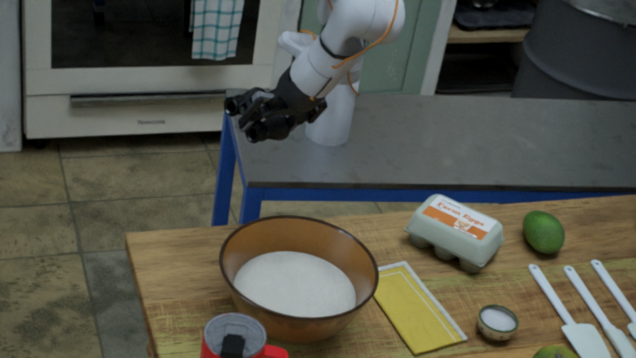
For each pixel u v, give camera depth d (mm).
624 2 3118
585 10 2994
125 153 3383
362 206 3339
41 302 2770
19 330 2677
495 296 1826
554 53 3123
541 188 2158
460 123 2309
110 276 2892
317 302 1639
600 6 3069
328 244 1728
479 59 4015
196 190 3276
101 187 3216
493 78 3959
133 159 3361
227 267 1632
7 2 3005
